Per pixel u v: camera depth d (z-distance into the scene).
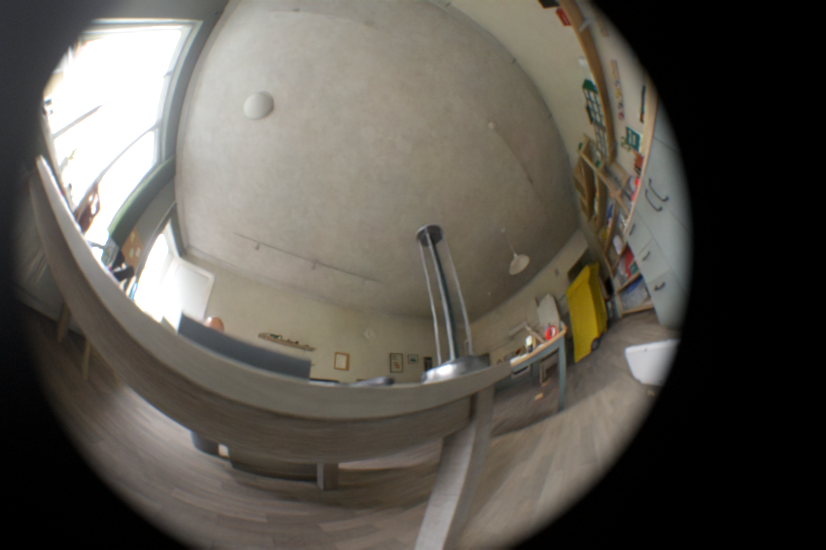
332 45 1.085
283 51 1.082
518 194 2.108
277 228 2.803
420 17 0.659
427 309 4.538
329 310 4.058
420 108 1.570
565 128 0.730
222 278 3.319
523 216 2.376
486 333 4.531
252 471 0.306
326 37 0.999
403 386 0.174
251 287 3.545
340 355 3.541
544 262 3.263
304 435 0.131
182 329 0.129
